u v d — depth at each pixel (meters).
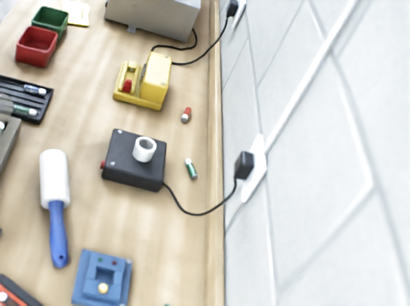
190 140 1.094
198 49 1.398
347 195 0.487
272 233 0.658
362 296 0.409
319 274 0.497
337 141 0.539
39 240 0.779
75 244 0.799
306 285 0.518
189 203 0.957
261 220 0.708
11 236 0.763
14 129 0.889
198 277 0.839
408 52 0.434
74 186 0.887
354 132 0.507
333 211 0.507
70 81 1.097
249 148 0.855
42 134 0.950
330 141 0.557
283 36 0.831
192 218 0.932
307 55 0.695
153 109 1.124
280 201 0.657
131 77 1.154
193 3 1.309
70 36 1.228
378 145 0.452
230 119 1.036
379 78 0.479
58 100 1.037
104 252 0.809
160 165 0.947
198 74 1.301
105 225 0.849
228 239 0.834
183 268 0.842
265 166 0.733
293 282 0.555
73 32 1.246
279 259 0.608
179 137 1.088
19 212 0.802
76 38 1.230
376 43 0.500
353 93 0.528
